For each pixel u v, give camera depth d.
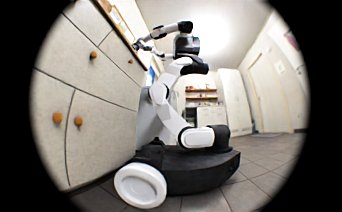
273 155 0.284
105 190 0.173
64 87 0.126
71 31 0.095
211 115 1.951
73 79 0.155
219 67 2.582
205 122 1.937
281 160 0.178
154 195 0.176
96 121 0.253
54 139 0.081
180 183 0.228
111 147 0.309
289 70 0.465
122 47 0.381
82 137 0.180
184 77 3.018
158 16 1.135
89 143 0.203
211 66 2.612
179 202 0.185
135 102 0.560
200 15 1.041
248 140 0.982
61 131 0.109
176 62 0.556
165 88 0.489
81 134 0.178
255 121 1.559
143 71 0.668
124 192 0.165
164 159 0.352
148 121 0.851
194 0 0.757
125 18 0.700
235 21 0.920
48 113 0.076
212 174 0.236
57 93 0.104
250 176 0.224
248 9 0.545
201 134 0.405
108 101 0.326
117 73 0.376
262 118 1.341
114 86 0.362
